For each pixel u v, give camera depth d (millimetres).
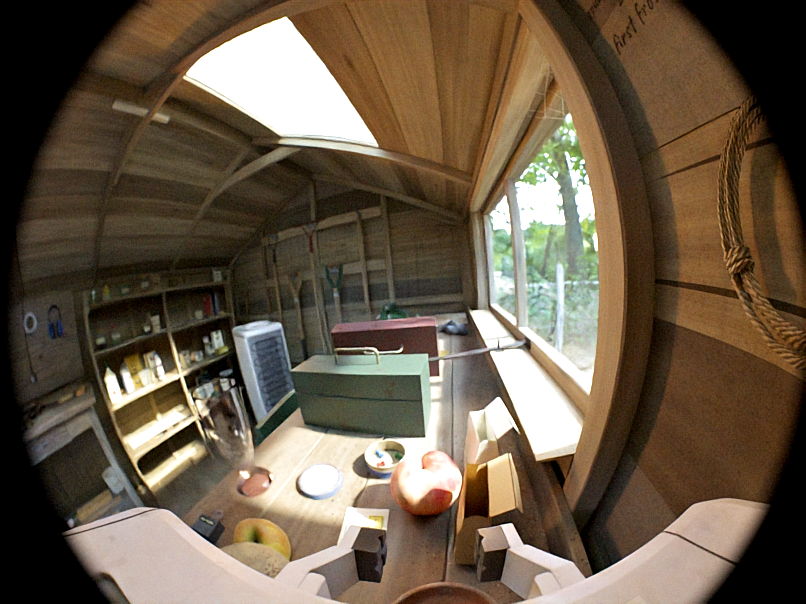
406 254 1647
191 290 1483
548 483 202
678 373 83
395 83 393
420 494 227
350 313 1797
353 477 326
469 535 157
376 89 432
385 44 263
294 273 1688
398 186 1366
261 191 1411
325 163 1267
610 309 136
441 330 1237
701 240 57
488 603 104
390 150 832
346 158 1082
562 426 226
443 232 1573
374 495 288
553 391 306
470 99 378
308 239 1753
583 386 257
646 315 114
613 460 136
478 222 983
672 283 90
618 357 126
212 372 1663
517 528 197
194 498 793
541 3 67
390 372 420
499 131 337
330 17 186
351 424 451
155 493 646
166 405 1096
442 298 1619
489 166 498
